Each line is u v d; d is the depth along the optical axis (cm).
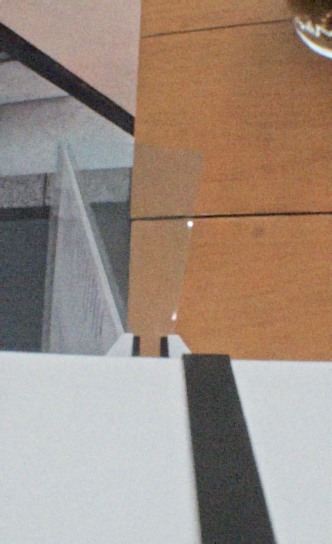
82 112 165.9
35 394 11.2
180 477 9.0
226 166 52.6
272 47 52.4
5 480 8.7
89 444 9.7
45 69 106.3
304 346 49.1
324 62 50.8
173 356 18.5
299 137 50.9
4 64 147.5
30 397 11.1
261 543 7.5
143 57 56.1
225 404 10.9
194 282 52.5
